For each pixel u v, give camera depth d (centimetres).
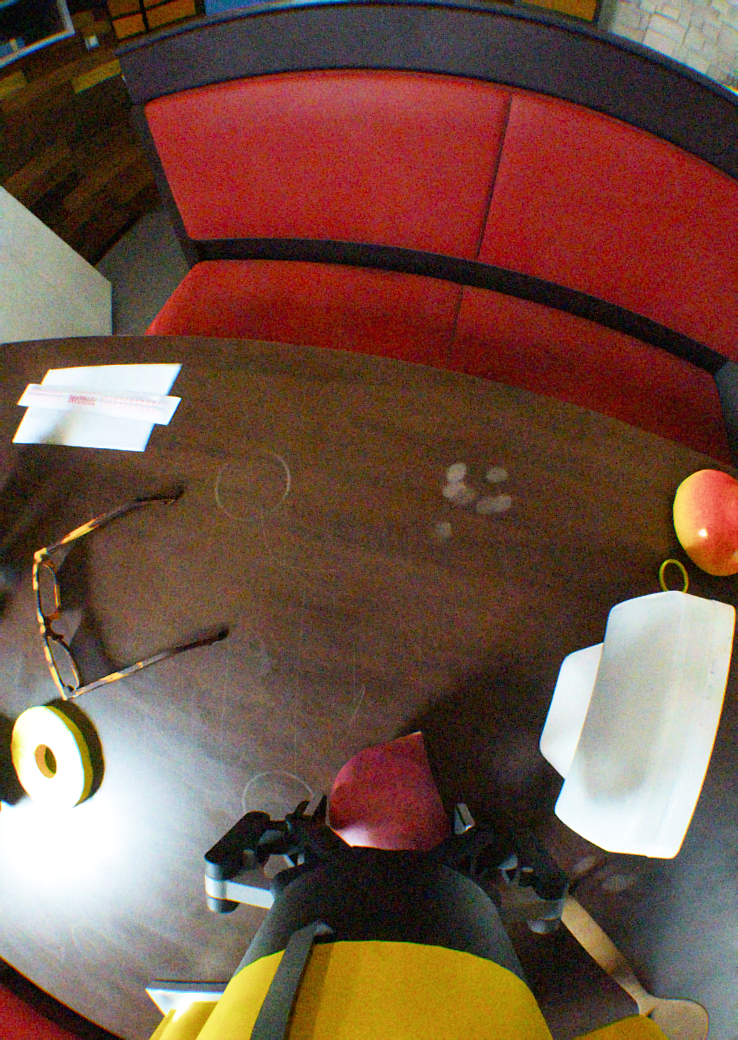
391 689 27.2
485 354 69.7
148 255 147.1
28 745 23.2
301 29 25.3
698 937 19.2
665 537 30.6
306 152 48.3
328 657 27.8
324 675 27.4
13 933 17.2
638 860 22.8
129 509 30.6
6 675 26.1
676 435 66.6
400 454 32.1
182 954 19.9
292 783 25.2
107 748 25.1
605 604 29.0
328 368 34.5
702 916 20.0
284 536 30.1
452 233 61.6
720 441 67.1
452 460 32.1
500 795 25.1
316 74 33.5
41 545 29.6
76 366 35.5
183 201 59.3
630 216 45.5
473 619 28.6
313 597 28.9
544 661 27.8
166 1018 14.8
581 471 32.1
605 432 33.3
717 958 17.6
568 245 56.3
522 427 33.1
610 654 22.8
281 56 30.5
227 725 26.2
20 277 72.0
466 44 26.3
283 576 29.3
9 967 28.7
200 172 52.0
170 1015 15.3
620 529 30.7
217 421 33.0
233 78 34.1
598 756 19.4
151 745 25.5
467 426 33.0
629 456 32.7
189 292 75.4
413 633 28.3
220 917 21.5
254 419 33.0
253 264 78.1
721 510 25.9
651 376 70.6
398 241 66.6
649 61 18.7
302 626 28.3
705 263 46.6
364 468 31.8
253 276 76.3
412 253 73.6
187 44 24.9
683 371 71.8
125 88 86.2
